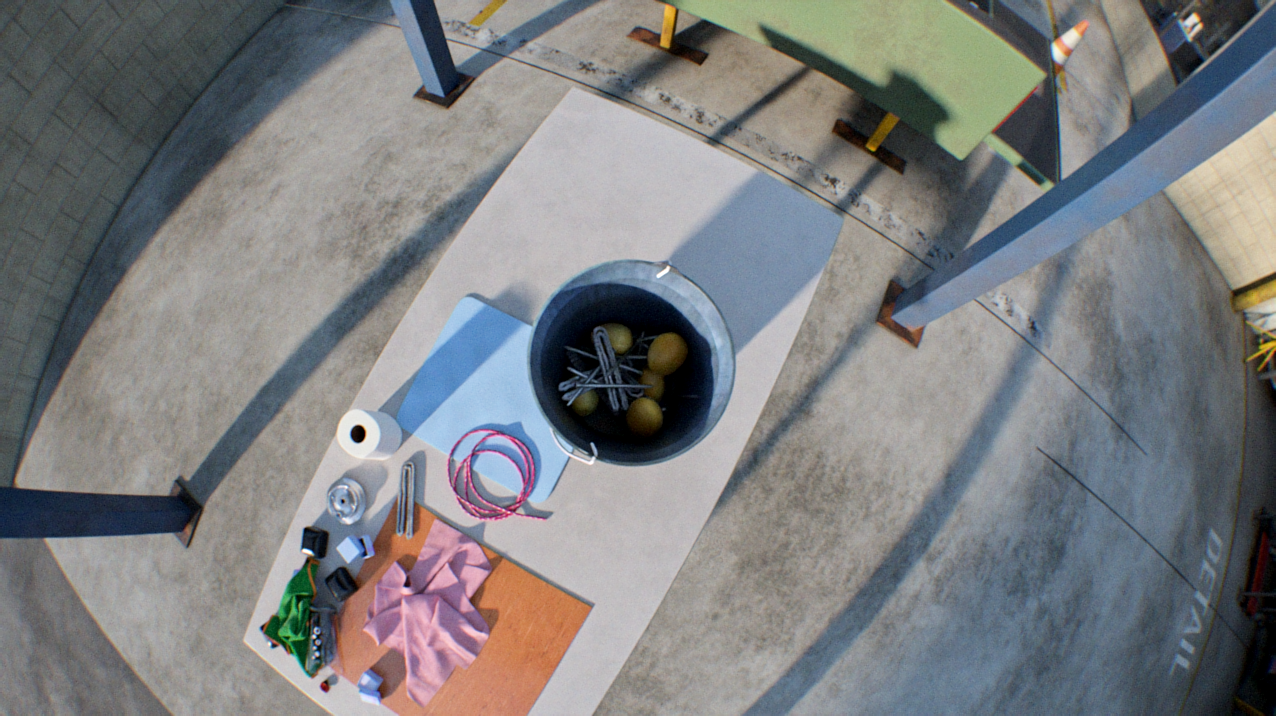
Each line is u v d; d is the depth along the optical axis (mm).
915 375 1815
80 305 1776
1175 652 1506
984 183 2037
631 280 830
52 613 1400
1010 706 1518
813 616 1623
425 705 852
